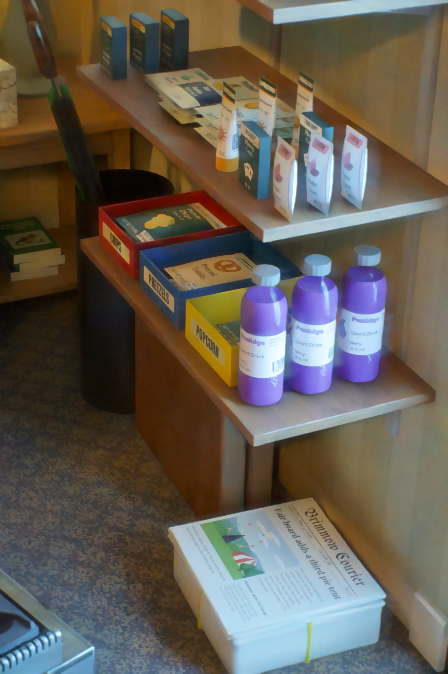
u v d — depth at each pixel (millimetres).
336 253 2418
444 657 2352
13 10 3028
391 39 2130
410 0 1830
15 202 3478
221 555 2432
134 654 2378
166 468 2802
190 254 2463
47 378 3131
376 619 2381
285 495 2780
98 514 2709
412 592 2411
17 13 3024
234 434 2493
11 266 3222
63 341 3273
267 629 2289
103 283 2862
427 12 1992
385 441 2391
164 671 2345
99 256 2547
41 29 2599
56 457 2869
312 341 2111
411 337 2247
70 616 2455
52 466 2841
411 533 2372
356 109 2264
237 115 2128
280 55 2462
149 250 2421
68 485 2787
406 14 2080
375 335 2156
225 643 2317
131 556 2602
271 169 2076
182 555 2436
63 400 3055
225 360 2171
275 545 2460
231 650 2298
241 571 2396
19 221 3326
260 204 1968
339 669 2361
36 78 3099
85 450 2894
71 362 3193
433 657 2364
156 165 3082
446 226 2094
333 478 2597
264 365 2088
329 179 1916
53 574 2551
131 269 2470
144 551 2616
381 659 2385
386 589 2495
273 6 1759
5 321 3347
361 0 1798
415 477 2323
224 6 2624
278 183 1910
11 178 3443
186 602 2496
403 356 2267
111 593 2511
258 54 2537
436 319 2170
